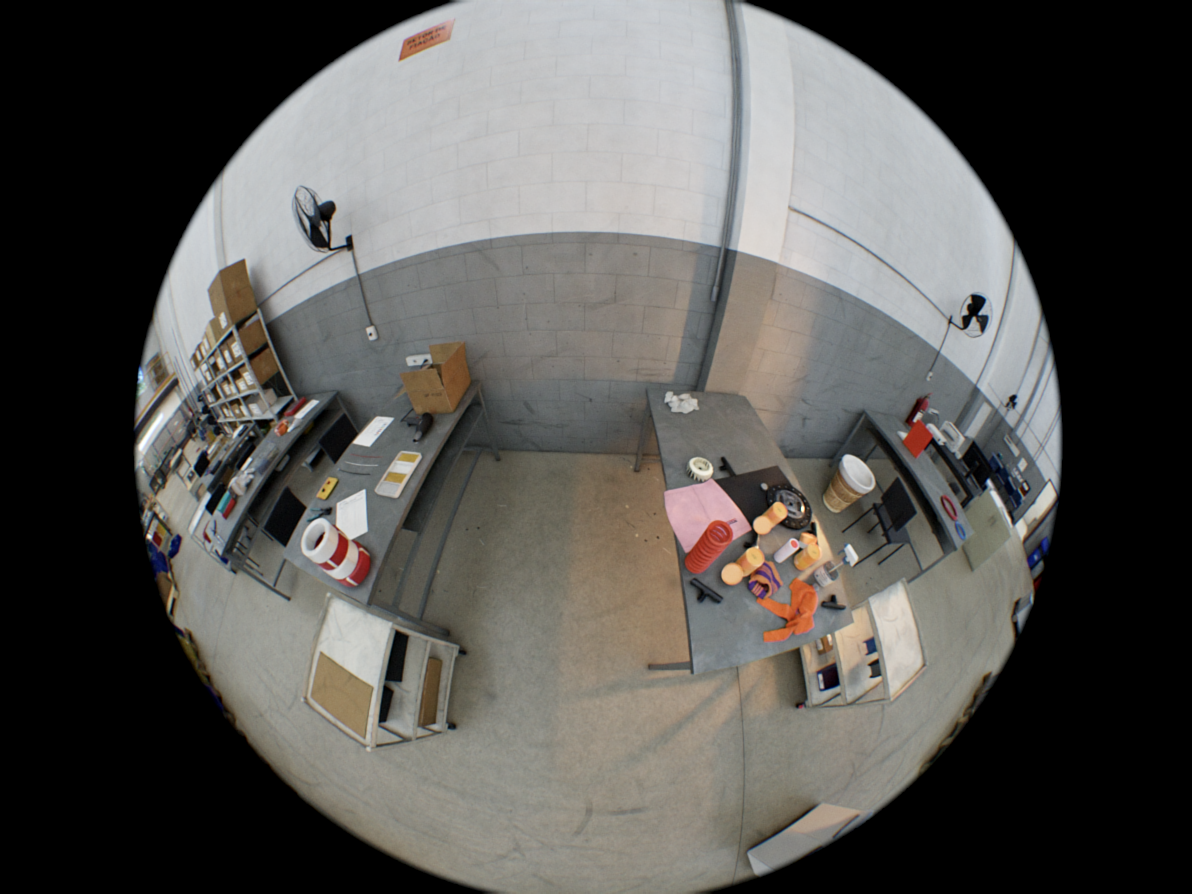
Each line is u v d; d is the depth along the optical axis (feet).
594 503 6.988
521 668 3.896
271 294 3.513
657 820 1.317
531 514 6.651
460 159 2.858
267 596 2.984
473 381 6.193
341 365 5.908
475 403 7.096
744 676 3.616
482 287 4.924
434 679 2.969
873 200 2.272
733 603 2.606
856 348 5.233
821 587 2.563
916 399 5.962
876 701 1.166
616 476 7.703
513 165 3.143
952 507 2.950
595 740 2.866
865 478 5.814
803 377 6.143
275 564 3.855
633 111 2.337
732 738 2.608
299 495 6.007
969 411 5.078
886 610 2.131
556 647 4.292
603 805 1.705
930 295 3.180
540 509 6.780
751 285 4.300
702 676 3.763
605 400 7.005
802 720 2.459
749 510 3.601
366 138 1.680
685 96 1.927
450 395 5.063
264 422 6.237
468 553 5.686
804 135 1.861
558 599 5.070
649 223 4.039
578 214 3.954
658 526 6.494
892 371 5.439
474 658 3.905
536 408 7.215
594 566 5.684
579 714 3.274
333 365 5.864
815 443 7.879
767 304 4.933
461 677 3.545
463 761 2.132
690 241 4.219
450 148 2.619
